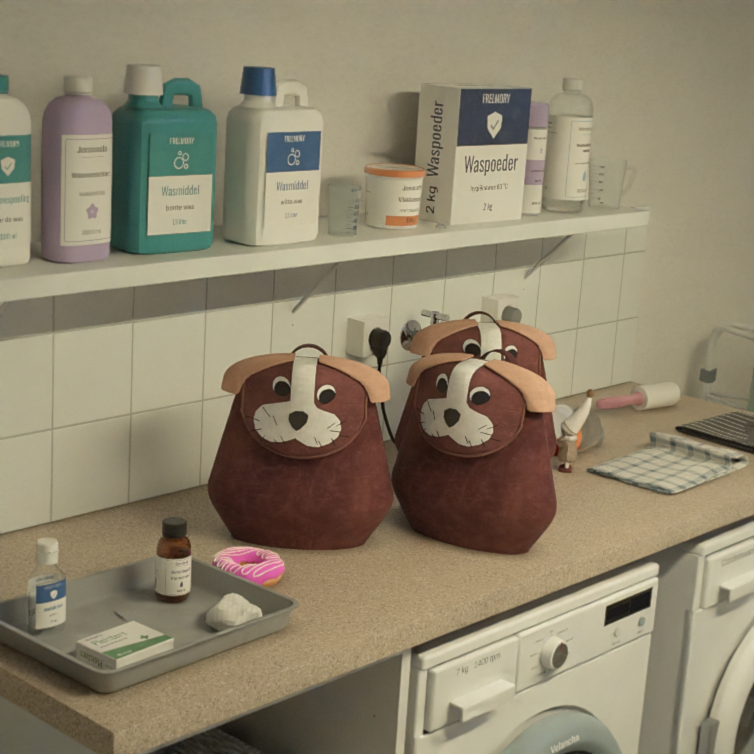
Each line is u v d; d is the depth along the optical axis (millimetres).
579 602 2452
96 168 2129
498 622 2325
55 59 2251
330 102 2674
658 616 2797
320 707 2286
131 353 2460
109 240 2181
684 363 3717
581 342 3368
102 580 2131
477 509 2371
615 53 3249
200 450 2613
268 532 2355
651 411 3297
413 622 2124
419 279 2931
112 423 2461
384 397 2336
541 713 2458
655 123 3412
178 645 1999
